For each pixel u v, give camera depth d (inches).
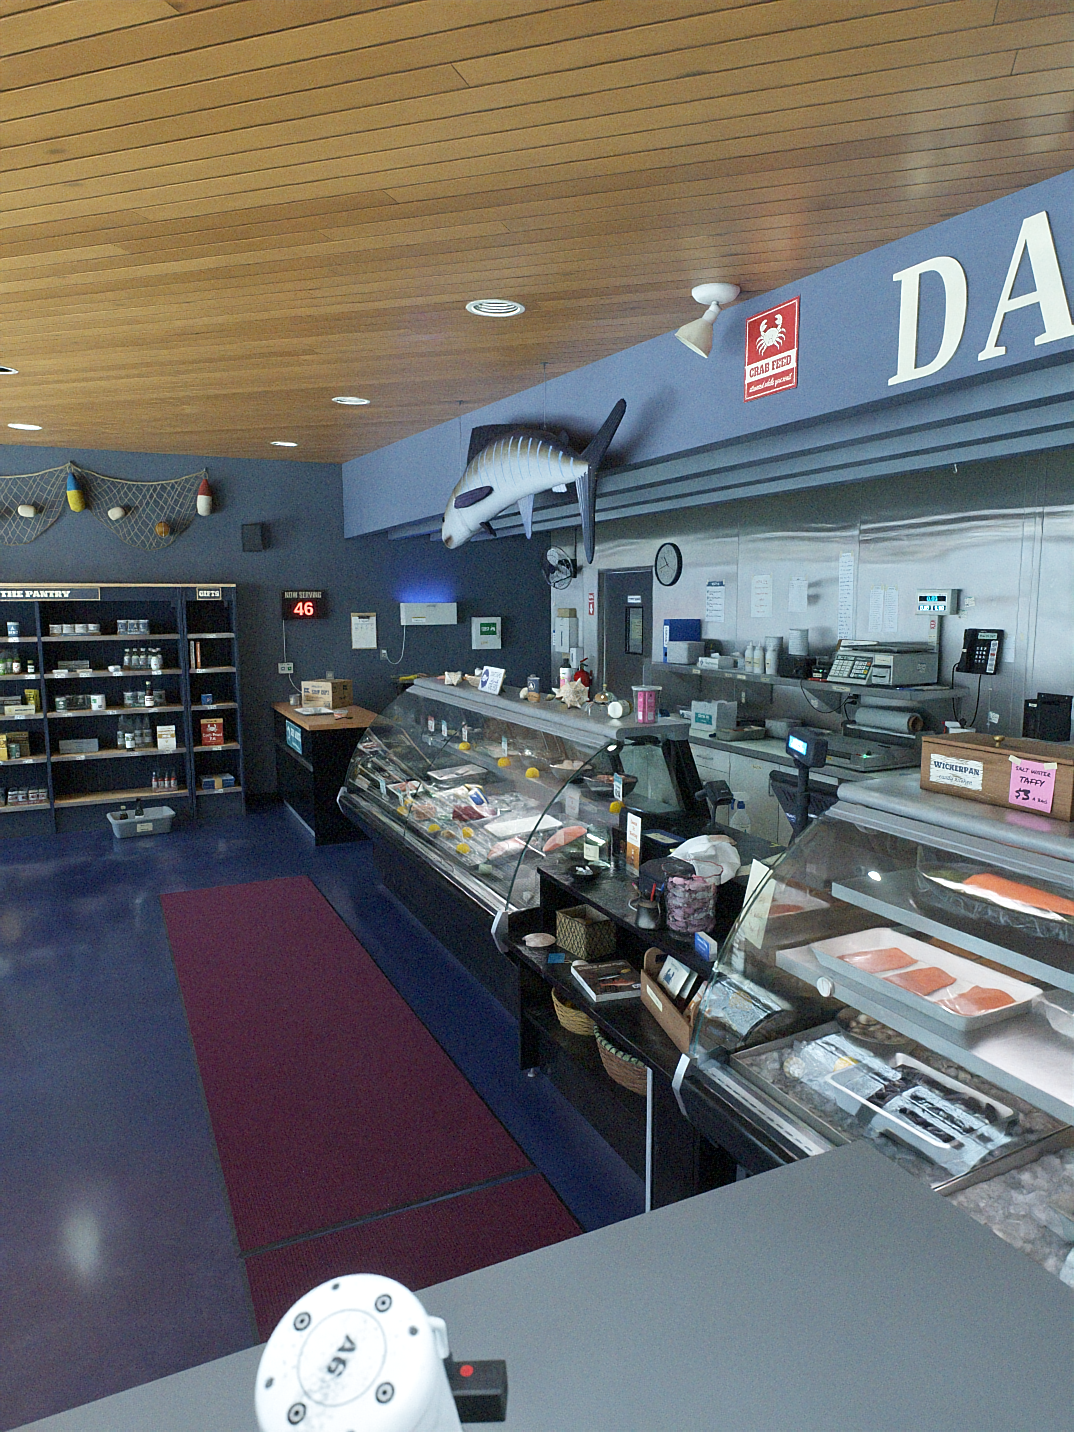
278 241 98.07
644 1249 50.70
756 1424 39.93
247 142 75.08
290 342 142.81
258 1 56.21
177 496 294.03
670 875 110.45
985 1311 46.18
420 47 61.00
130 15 57.81
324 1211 105.23
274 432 241.18
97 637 275.75
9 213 91.06
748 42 59.97
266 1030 149.60
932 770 90.44
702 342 112.96
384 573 325.77
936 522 189.67
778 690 237.63
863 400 100.89
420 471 239.46
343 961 178.02
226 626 304.65
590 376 155.39
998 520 176.59
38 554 279.41
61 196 86.66
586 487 143.56
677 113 69.44
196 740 304.91
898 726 192.35
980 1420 40.07
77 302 122.12
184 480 294.35
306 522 312.16
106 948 185.93
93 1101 129.07
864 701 210.78
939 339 91.42
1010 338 84.40
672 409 134.09
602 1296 47.30
